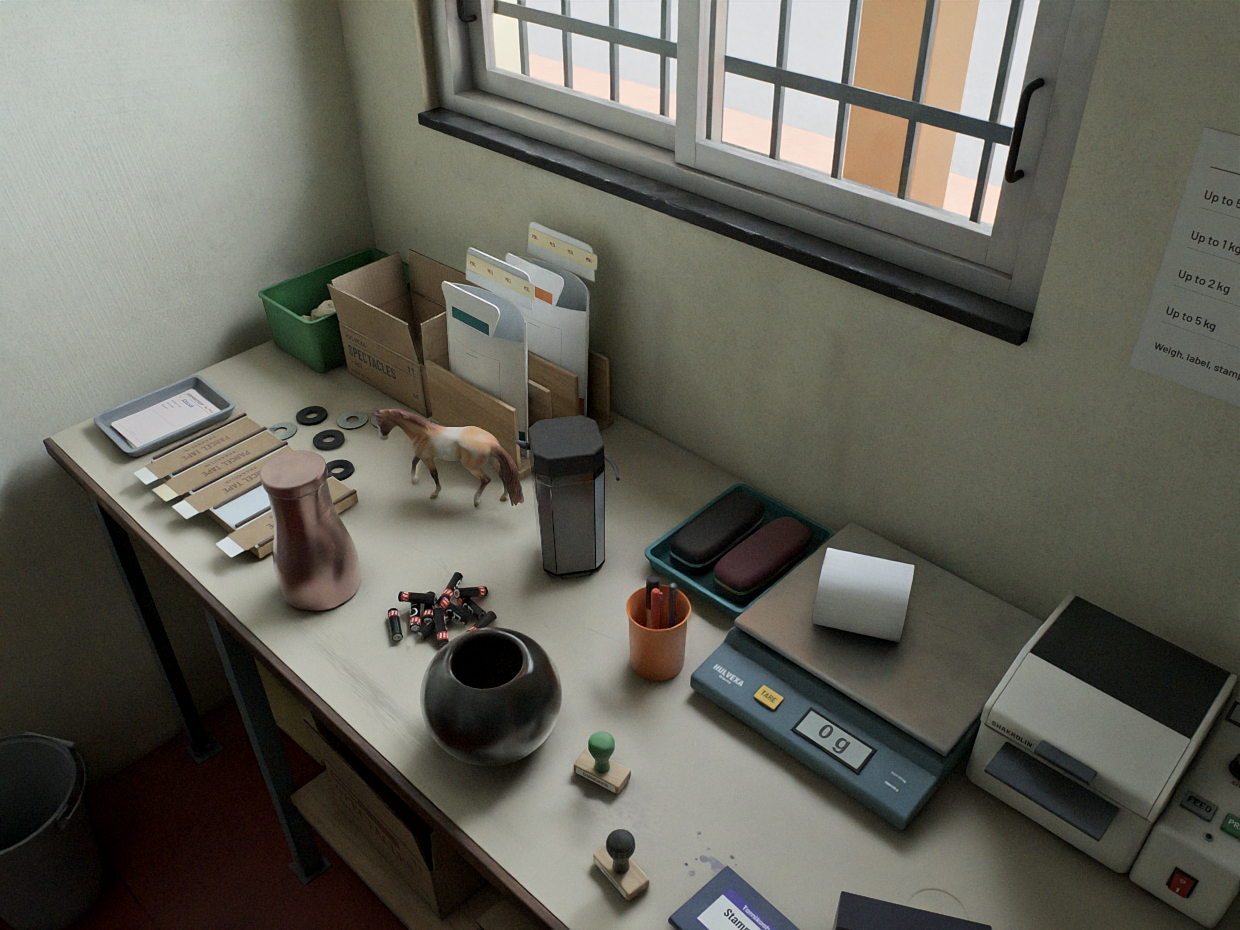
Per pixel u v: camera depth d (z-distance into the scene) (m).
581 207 1.604
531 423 1.636
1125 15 0.952
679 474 1.609
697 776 1.165
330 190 1.952
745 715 1.203
